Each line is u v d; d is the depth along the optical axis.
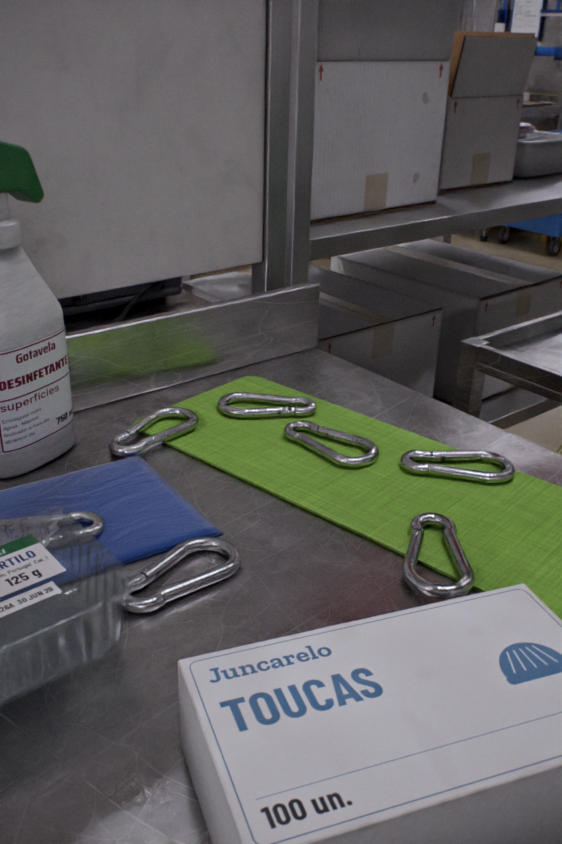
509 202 1.362
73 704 0.472
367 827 0.337
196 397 0.857
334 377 0.924
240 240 0.946
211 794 0.378
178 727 0.459
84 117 0.780
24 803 0.412
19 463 0.701
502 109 1.446
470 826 0.362
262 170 0.931
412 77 1.201
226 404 0.818
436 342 1.457
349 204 1.208
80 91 0.769
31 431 0.700
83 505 0.662
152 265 0.884
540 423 2.843
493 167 1.487
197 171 0.878
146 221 0.861
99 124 0.792
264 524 0.648
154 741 0.449
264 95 0.897
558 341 1.049
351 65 1.120
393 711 0.392
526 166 1.571
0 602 0.468
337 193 1.186
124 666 0.501
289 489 0.691
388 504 0.673
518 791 0.363
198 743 0.393
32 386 0.688
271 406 0.841
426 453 0.734
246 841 0.328
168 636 0.526
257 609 0.553
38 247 0.797
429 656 0.427
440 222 1.244
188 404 0.841
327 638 0.438
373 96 1.166
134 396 0.864
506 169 1.511
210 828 0.391
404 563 0.584
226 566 0.579
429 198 1.317
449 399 1.604
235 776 0.356
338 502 0.674
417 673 0.416
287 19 0.875
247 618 0.544
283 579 0.584
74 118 0.774
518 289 1.561
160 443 0.759
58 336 0.702
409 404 0.862
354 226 1.170
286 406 0.817
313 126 1.030
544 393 0.914
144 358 0.855
